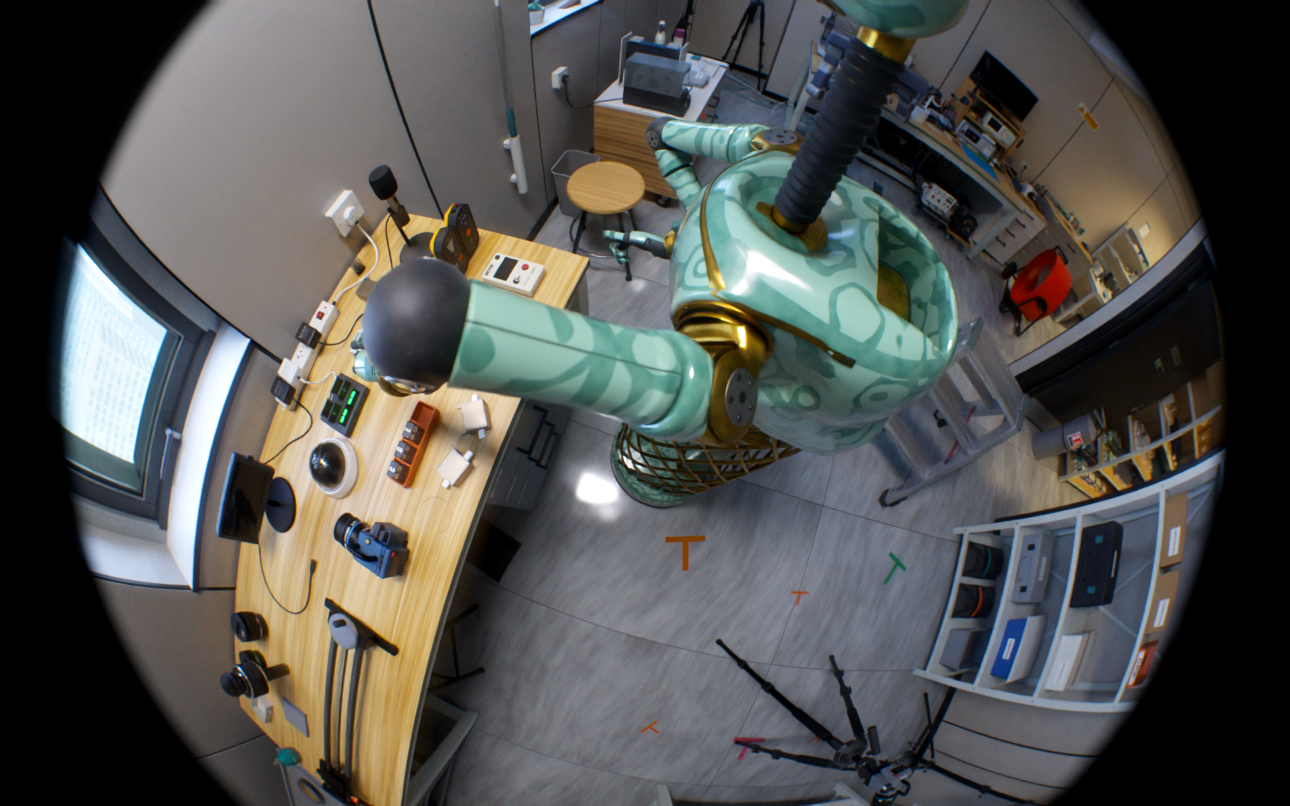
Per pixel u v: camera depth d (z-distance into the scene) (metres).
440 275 0.175
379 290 0.163
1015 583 1.010
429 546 0.596
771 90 2.574
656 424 0.282
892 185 2.436
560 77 1.257
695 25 2.436
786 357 0.349
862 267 0.307
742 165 0.354
